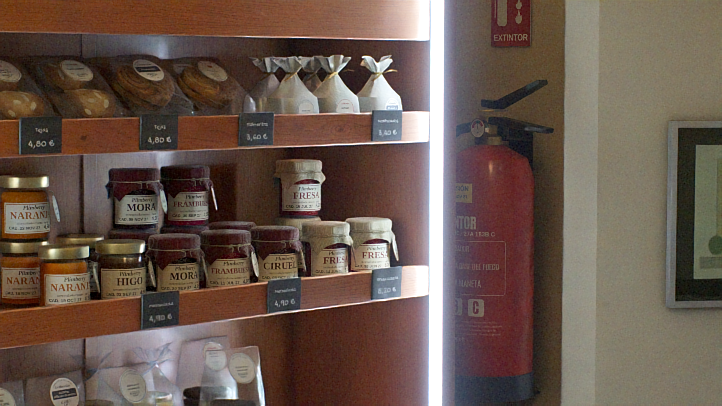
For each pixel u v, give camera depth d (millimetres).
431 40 2602
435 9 2593
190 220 2482
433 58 2601
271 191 2823
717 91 2785
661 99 2771
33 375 2525
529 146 2851
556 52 2808
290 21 2409
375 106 2590
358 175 2745
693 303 2785
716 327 2815
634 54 2758
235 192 2770
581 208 2788
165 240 2346
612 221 2772
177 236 2368
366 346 2752
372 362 2744
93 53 2561
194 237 2363
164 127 2261
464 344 2770
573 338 2814
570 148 2798
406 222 2675
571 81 2789
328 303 2489
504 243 2750
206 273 2382
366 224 2618
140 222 2420
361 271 2546
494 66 2904
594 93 2758
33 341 2145
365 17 2508
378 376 2736
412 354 2680
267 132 2384
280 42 2819
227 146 2343
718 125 2769
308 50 2813
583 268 2791
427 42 2624
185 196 2478
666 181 2782
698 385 2817
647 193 2778
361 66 2728
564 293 2822
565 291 2820
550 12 2813
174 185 2475
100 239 2377
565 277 2819
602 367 2787
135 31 2227
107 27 2196
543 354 2860
